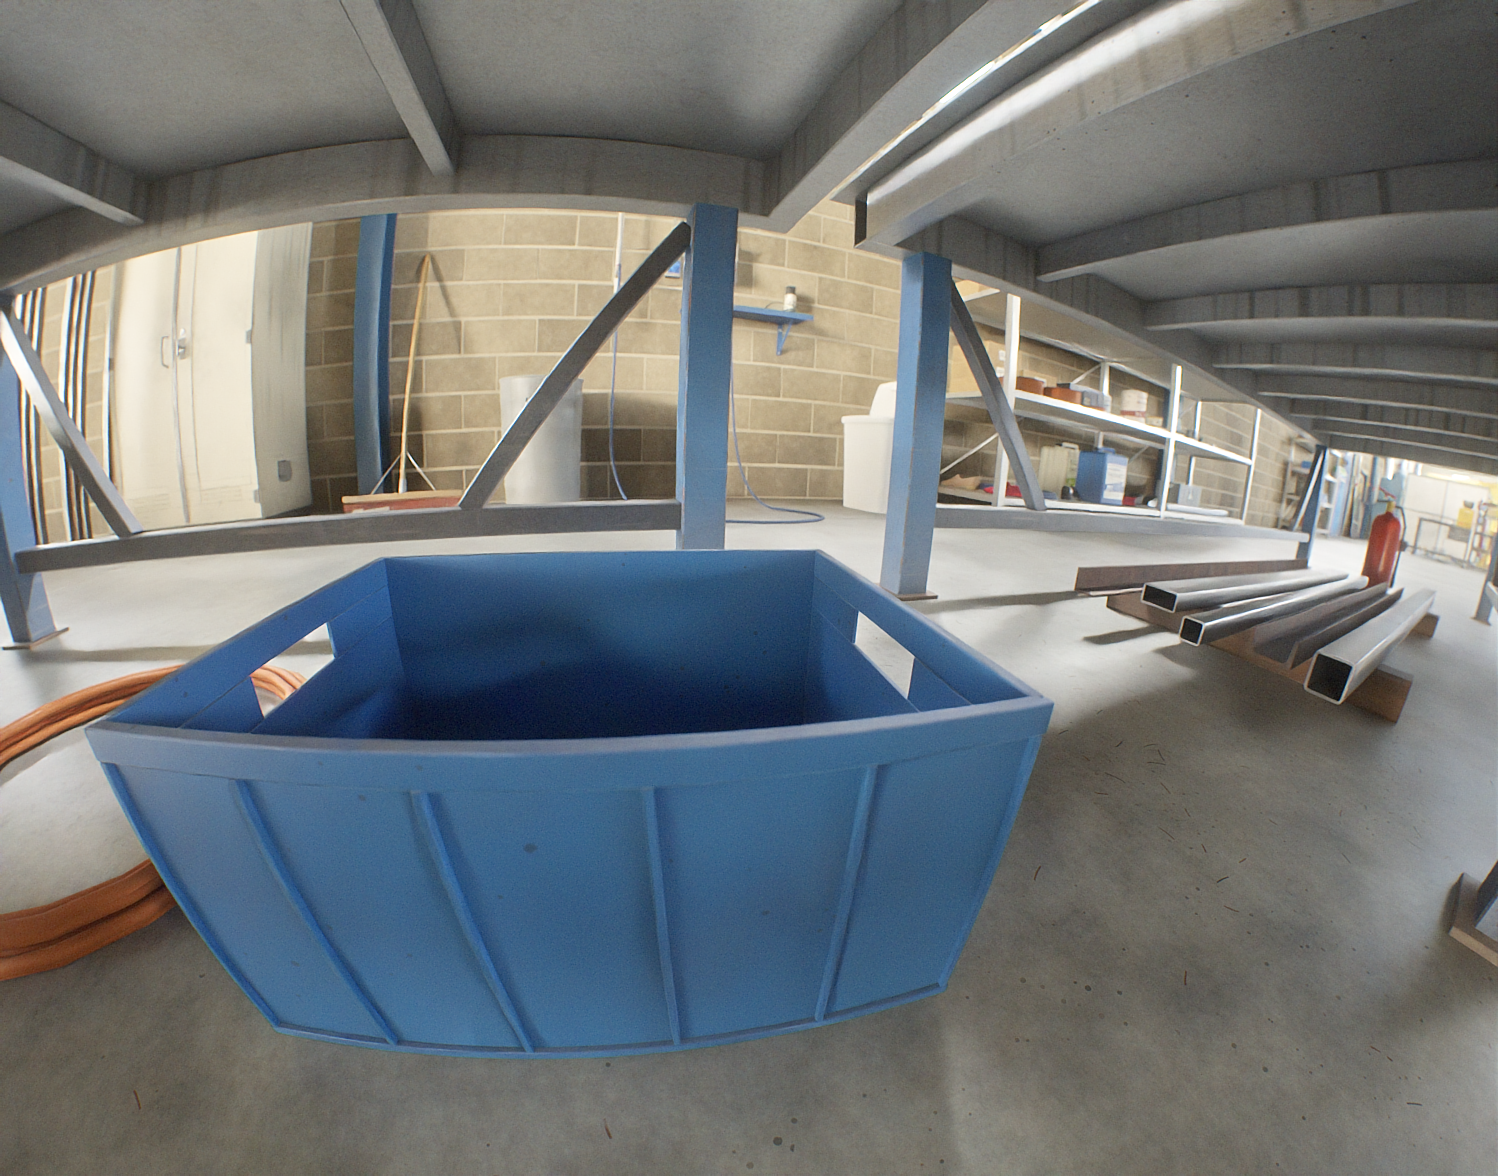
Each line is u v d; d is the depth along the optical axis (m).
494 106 0.525
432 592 0.388
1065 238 0.893
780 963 0.203
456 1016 0.176
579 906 0.168
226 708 0.179
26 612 0.444
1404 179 0.267
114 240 0.379
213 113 0.318
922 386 0.967
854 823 0.183
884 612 0.325
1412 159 0.240
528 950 0.170
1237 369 1.394
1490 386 0.613
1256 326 1.030
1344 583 1.063
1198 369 1.306
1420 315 0.478
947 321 0.943
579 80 0.499
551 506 0.823
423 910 0.154
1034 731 0.188
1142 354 2.966
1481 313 0.356
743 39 0.436
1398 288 0.505
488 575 0.397
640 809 0.160
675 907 0.178
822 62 0.475
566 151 0.649
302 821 0.133
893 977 0.230
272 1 0.203
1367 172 0.313
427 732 0.421
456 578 0.391
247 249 1.311
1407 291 0.488
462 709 0.423
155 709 0.132
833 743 0.165
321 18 0.258
